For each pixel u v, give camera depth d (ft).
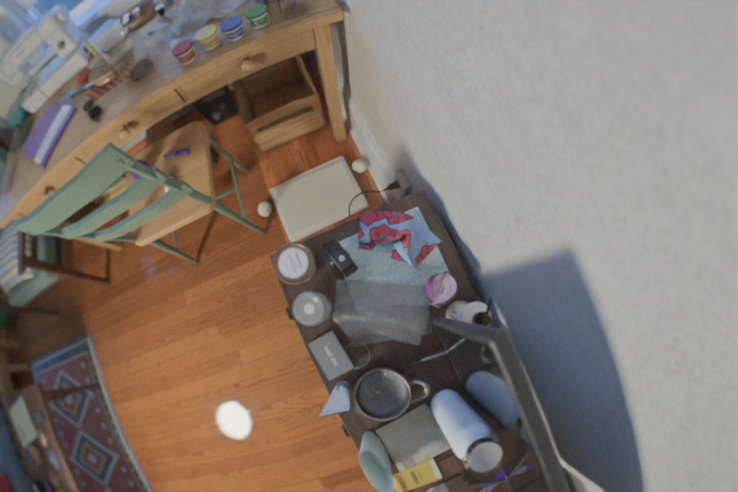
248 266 3.975
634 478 0.827
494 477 1.758
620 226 0.777
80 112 1.916
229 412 3.404
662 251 0.626
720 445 0.363
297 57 4.017
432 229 2.296
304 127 4.367
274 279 3.938
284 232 4.113
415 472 1.781
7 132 2.187
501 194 1.467
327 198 4.148
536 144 1.044
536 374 1.803
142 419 3.230
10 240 2.187
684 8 0.286
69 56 1.887
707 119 0.366
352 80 3.361
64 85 2.062
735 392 0.354
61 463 1.642
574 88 0.737
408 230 2.160
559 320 1.333
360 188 4.303
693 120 0.405
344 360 1.953
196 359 3.587
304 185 4.197
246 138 4.514
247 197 4.243
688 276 0.542
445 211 2.389
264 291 3.890
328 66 2.892
